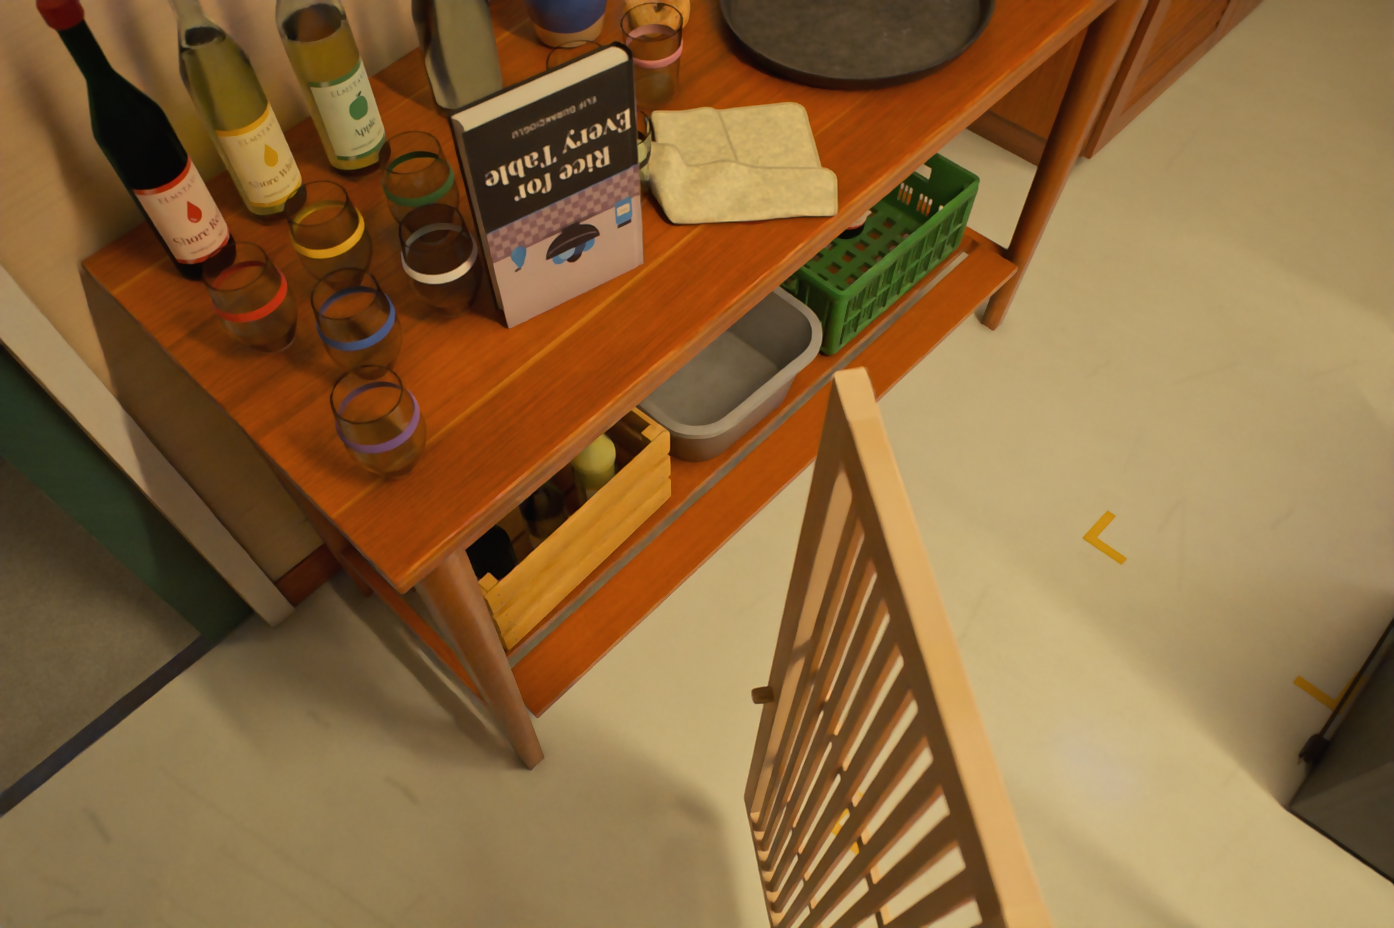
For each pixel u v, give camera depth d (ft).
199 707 5.861
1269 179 7.214
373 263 3.559
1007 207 7.281
